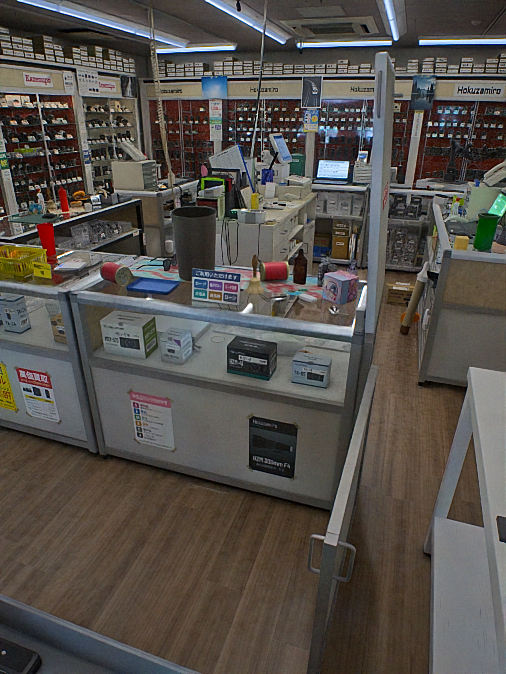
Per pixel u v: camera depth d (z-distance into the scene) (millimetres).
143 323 1986
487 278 2543
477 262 2523
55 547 1826
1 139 4444
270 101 7015
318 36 5182
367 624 1554
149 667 721
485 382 1371
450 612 1357
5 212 4705
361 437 1237
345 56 6457
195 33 5293
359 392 1666
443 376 2884
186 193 5677
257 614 1586
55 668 770
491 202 3135
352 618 1574
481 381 1376
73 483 2151
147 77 7470
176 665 705
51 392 2217
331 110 6516
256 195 3434
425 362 2870
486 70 5646
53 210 3507
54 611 1583
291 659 1450
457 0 3608
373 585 1688
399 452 2370
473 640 1279
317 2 3801
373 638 1510
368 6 3902
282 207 3594
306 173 6912
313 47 6293
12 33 4860
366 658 1452
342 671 1416
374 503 2055
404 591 1665
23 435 2470
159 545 1844
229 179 3259
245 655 1460
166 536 1885
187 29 5046
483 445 1106
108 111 6180
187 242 1912
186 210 2071
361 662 1441
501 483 989
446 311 2699
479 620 1332
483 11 3941
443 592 1416
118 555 1798
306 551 1824
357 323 1546
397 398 2827
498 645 742
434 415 2667
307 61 6639
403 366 3190
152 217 4498
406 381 3009
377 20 4460
